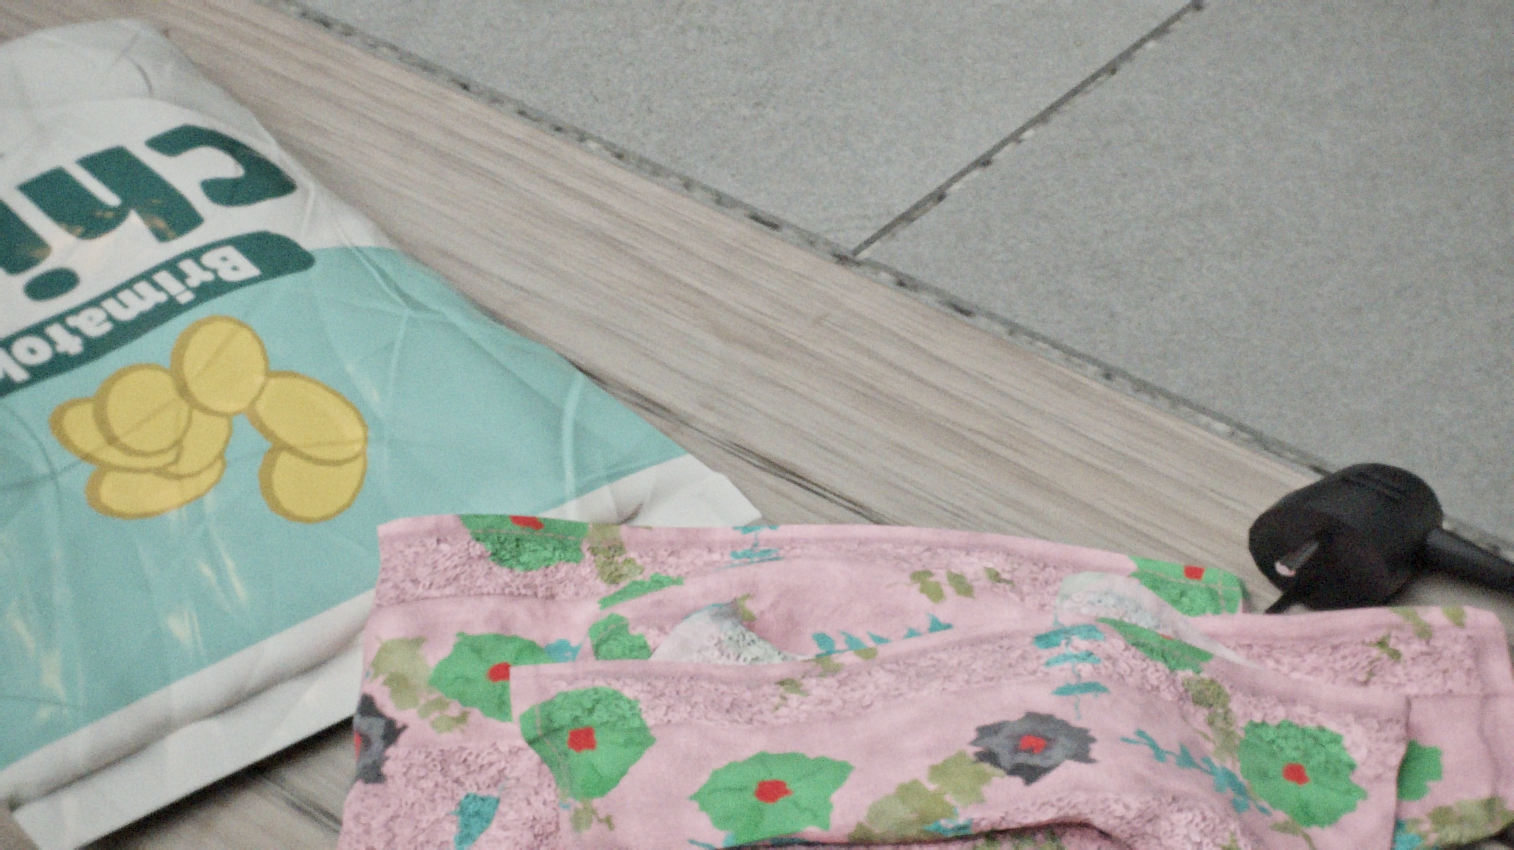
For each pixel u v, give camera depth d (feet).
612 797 1.868
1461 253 5.550
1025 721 1.853
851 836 1.818
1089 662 1.920
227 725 2.099
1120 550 2.191
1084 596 2.025
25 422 2.212
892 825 1.809
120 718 2.068
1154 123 5.922
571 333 2.432
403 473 2.200
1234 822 1.804
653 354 2.401
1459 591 2.130
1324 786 1.947
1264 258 5.601
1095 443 2.276
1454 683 2.046
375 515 2.185
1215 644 2.046
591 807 1.878
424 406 2.224
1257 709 1.978
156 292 2.289
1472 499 5.105
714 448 2.318
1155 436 2.274
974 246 5.718
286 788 2.139
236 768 2.086
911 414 2.320
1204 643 2.040
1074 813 1.776
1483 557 2.080
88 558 2.145
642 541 2.203
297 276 2.311
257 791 2.116
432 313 2.307
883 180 5.892
